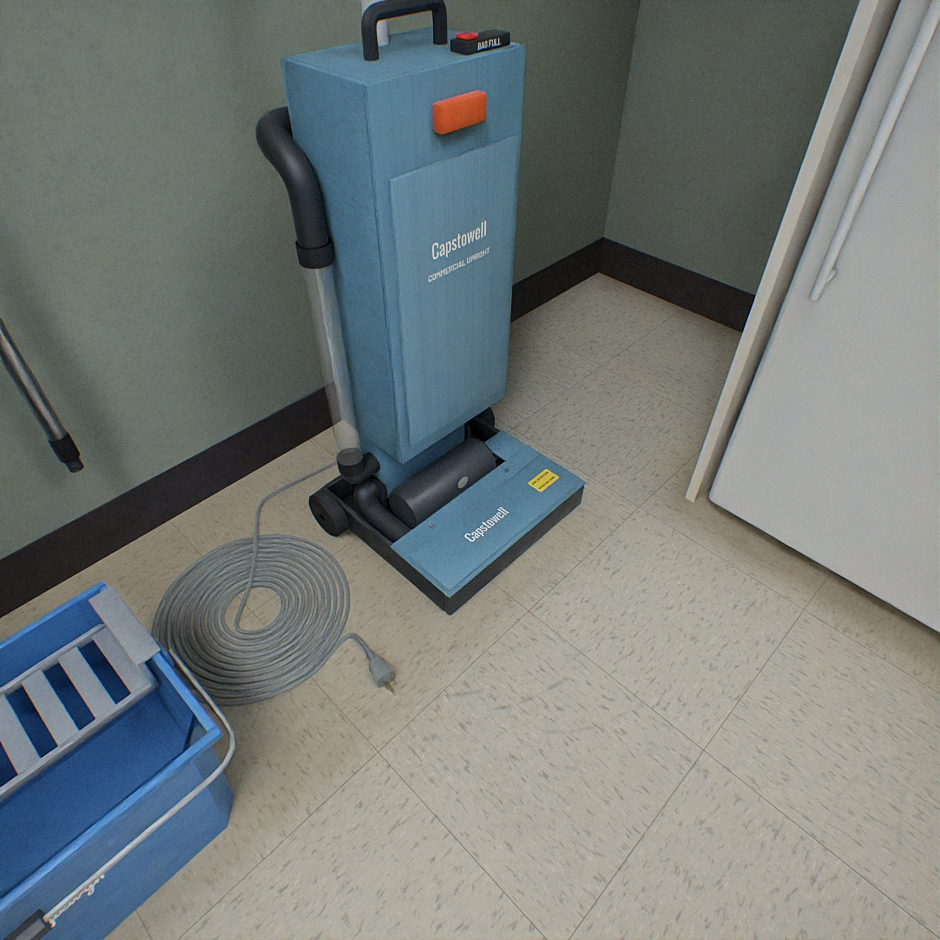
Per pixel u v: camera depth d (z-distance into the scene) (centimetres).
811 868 75.8
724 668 94.0
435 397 91.9
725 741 86.4
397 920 72.2
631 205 161.4
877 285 76.1
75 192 79.0
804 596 102.8
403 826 79.0
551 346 152.9
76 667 73.9
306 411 124.9
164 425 104.3
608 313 163.4
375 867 75.9
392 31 98.7
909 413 80.8
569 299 168.3
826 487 94.2
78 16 70.9
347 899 73.6
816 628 98.7
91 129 77.0
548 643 96.8
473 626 98.9
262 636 97.1
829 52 117.4
